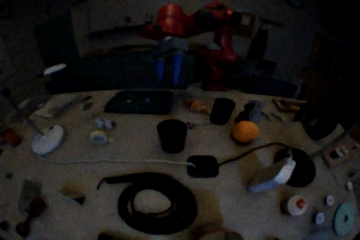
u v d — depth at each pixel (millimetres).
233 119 479
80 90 817
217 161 328
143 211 207
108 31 1441
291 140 386
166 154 344
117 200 222
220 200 234
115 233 148
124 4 1074
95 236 128
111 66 1541
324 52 1325
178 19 283
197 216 202
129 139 382
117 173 283
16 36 525
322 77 1476
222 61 707
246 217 190
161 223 174
